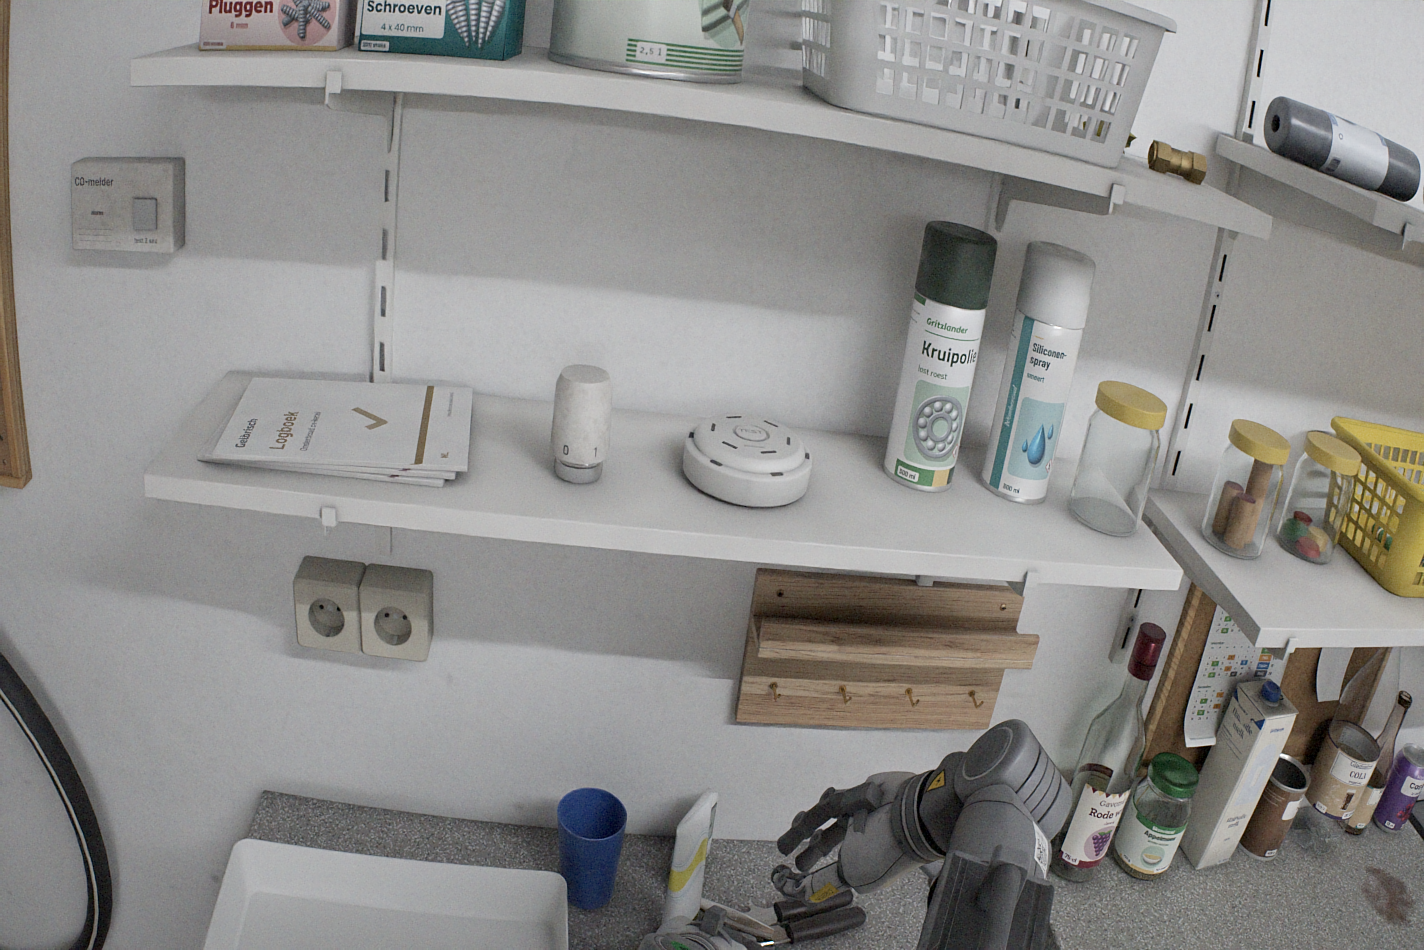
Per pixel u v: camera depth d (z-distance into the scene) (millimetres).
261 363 892
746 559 762
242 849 917
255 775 1063
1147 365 979
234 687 1017
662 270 901
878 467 901
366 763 1067
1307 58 869
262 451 726
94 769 1045
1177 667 1118
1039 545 813
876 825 713
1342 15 853
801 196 888
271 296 870
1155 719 1137
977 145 663
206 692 1017
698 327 923
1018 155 668
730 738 1094
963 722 1100
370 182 844
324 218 850
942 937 506
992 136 677
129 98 784
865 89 657
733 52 694
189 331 872
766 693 1058
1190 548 909
